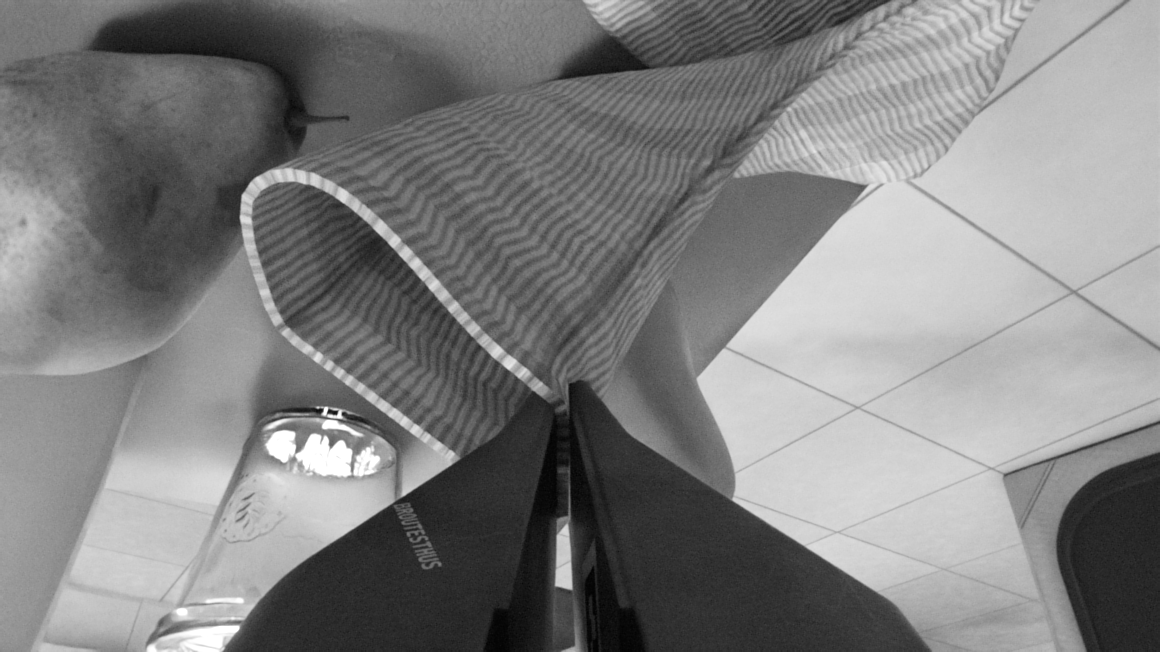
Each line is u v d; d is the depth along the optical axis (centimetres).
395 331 14.1
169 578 187.5
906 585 179.7
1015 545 160.4
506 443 10.0
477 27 18.2
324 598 6.4
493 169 13.7
